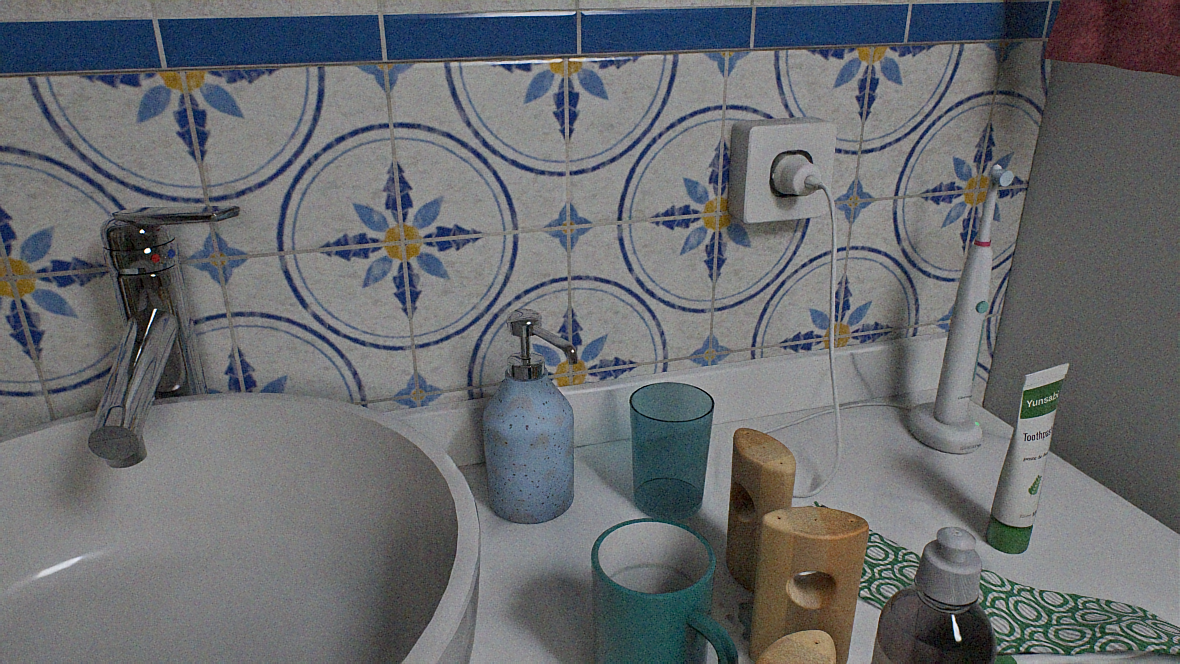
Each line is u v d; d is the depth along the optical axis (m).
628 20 0.652
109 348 0.637
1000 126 0.796
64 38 0.550
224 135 0.603
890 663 0.404
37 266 0.601
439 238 0.679
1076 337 0.796
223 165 0.611
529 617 0.571
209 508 0.598
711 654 0.539
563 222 0.704
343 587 0.558
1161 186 0.695
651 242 0.735
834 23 0.703
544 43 0.640
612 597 0.455
